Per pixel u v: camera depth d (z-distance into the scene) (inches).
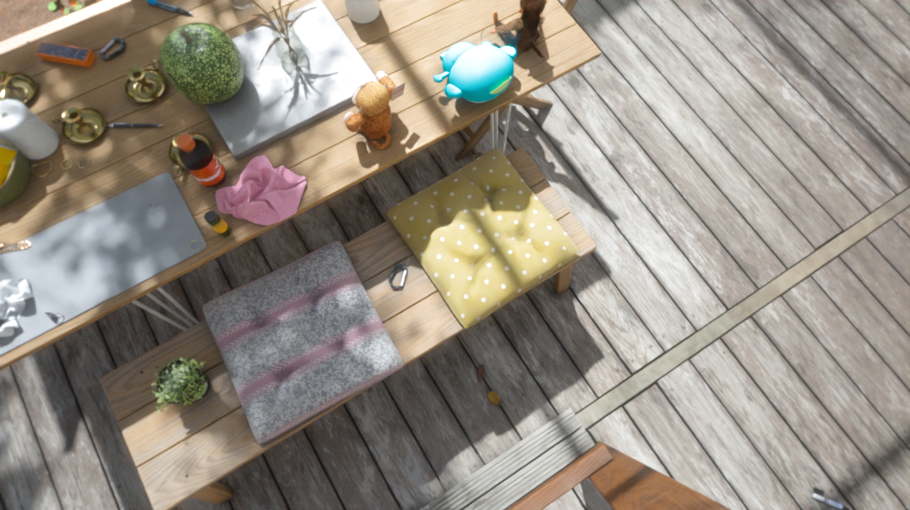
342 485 77.37
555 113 99.06
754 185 95.33
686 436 80.98
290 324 64.28
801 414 82.52
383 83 59.57
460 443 79.71
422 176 93.97
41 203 58.67
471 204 69.76
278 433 61.73
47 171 59.94
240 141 60.76
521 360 85.53
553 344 84.95
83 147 61.05
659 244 91.12
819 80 103.21
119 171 60.20
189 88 57.30
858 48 106.01
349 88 63.51
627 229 91.86
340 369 62.91
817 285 89.52
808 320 87.49
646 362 84.45
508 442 79.95
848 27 108.09
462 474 78.32
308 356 63.20
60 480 76.46
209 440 62.14
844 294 89.11
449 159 95.29
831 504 78.04
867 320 87.76
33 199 58.80
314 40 65.63
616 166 95.76
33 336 53.80
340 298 65.56
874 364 85.44
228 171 60.58
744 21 107.40
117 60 65.02
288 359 62.91
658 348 85.24
